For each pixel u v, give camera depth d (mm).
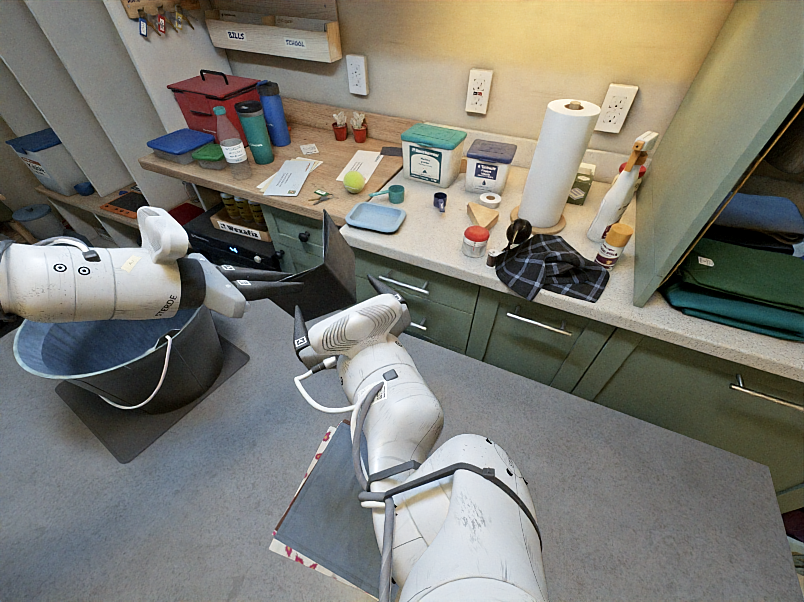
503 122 1160
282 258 1314
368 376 308
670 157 863
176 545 628
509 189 1107
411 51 1140
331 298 561
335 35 1182
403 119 1283
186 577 597
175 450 742
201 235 1424
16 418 793
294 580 593
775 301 662
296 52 1227
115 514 662
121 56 1478
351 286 584
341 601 574
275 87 1204
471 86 1108
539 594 147
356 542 625
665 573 602
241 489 689
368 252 984
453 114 1212
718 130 633
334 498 674
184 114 1302
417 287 940
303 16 1206
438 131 1071
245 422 783
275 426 777
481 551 155
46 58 1590
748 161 521
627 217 995
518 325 931
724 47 762
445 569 149
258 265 1388
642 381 875
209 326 779
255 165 1221
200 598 578
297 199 1064
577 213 1010
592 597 579
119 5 1096
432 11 1047
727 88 662
